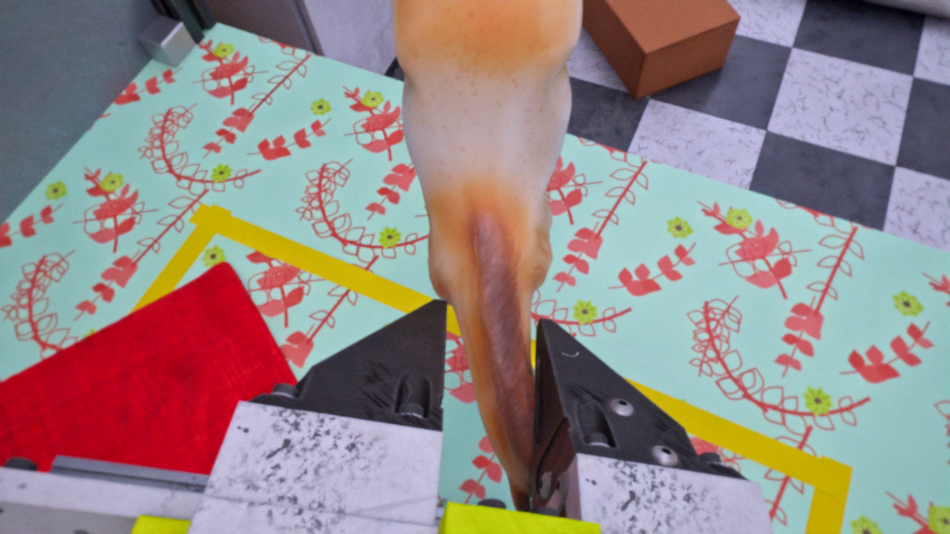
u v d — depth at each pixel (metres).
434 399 0.149
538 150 0.186
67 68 0.507
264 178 0.509
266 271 0.469
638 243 0.462
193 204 0.501
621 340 0.429
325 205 0.493
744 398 0.407
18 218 0.504
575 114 1.412
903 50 1.440
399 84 0.546
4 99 0.471
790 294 0.437
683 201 0.476
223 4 1.148
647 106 1.410
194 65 0.570
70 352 0.442
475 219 0.183
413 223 0.481
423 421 0.141
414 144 0.187
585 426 0.158
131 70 0.561
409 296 0.453
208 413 0.418
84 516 0.122
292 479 0.123
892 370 0.410
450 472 0.396
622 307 0.440
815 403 0.403
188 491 0.132
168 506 0.124
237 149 0.524
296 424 0.131
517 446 0.183
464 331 0.192
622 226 0.470
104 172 0.520
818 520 0.372
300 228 0.485
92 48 0.520
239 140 0.528
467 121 0.172
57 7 0.484
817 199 1.277
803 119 1.369
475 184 0.181
